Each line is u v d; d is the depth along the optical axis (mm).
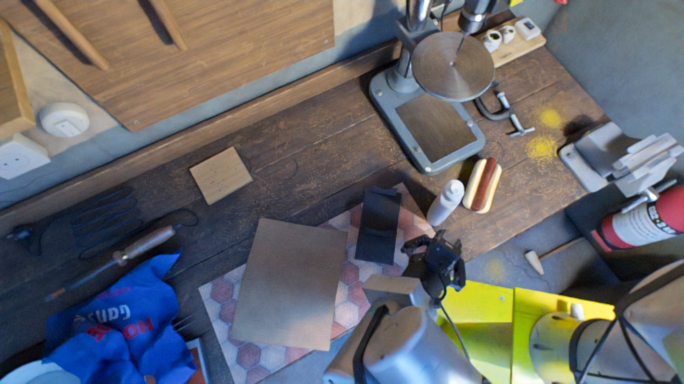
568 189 879
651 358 470
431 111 916
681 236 1275
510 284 1638
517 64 1009
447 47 733
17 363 745
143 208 862
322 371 1514
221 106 862
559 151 909
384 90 940
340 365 468
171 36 583
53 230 843
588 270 1660
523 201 868
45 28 516
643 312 399
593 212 1595
